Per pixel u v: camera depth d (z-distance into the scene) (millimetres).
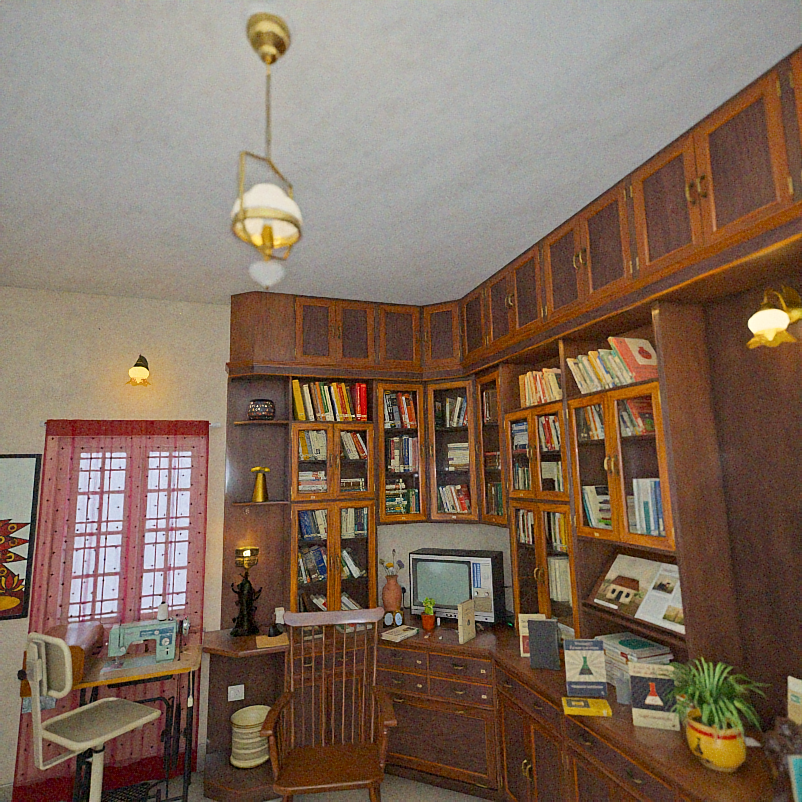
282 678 3288
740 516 2157
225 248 2929
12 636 3194
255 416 3638
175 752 3008
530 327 2972
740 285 2109
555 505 2909
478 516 3745
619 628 2738
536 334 2901
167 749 2975
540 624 2758
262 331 3572
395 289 3647
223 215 2561
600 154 2146
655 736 2035
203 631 3518
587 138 2040
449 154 2114
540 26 1525
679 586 2299
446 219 2654
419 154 2108
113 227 2663
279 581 3730
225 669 3537
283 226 1497
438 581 3615
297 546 3562
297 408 3719
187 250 2946
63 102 1788
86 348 3544
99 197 2381
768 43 1621
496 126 1952
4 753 3109
